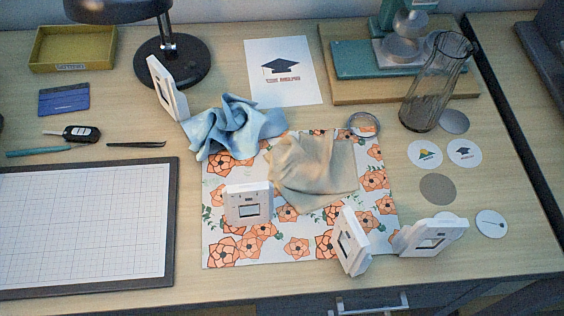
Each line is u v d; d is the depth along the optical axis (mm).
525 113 906
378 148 845
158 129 857
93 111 877
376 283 706
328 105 903
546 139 872
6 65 936
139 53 942
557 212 793
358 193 790
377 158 832
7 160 810
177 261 716
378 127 856
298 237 741
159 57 933
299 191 773
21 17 972
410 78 926
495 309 1073
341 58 935
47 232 728
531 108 914
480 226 761
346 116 888
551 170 832
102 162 804
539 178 836
